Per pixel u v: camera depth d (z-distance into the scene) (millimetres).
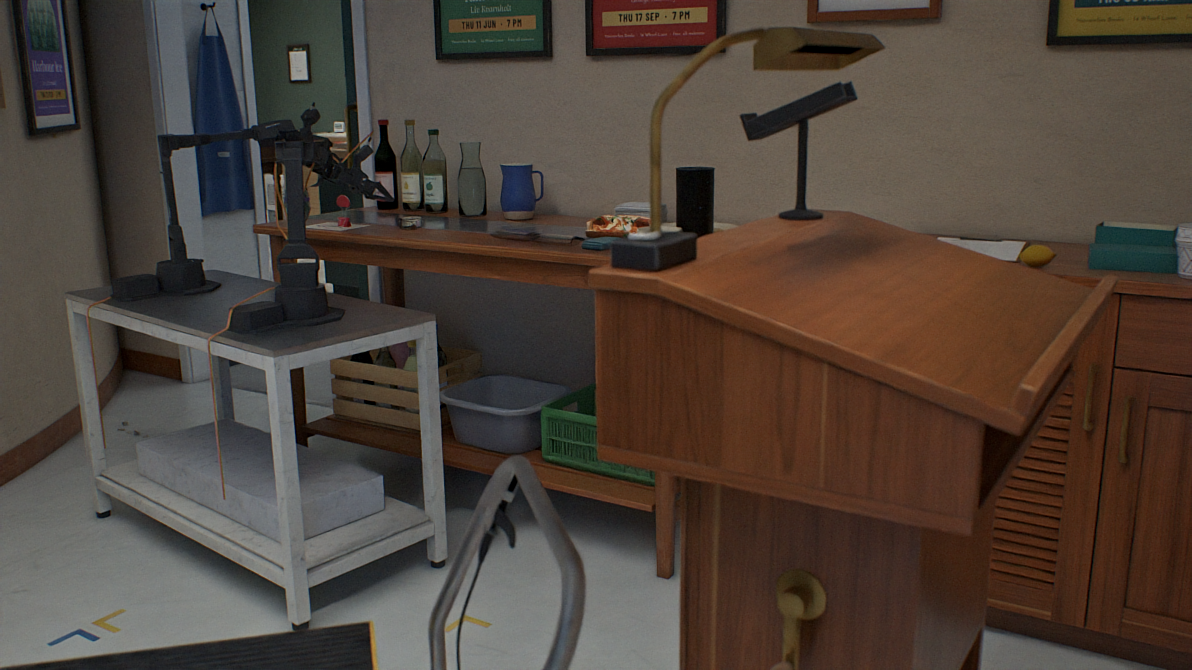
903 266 1335
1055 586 2356
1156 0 2418
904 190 2829
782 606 1174
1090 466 2263
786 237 1356
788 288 1142
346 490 2772
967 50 2670
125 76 4474
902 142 2805
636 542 3009
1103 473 2252
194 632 2540
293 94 9329
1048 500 2330
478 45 3456
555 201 3435
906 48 2749
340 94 9031
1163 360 2144
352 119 3886
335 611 2636
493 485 1270
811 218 1495
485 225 3181
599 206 3350
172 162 4436
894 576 1130
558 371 3572
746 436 1077
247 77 4805
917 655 1154
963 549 1304
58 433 3838
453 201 3661
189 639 2508
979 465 965
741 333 1056
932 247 1470
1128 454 2217
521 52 3359
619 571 2833
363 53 3721
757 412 1064
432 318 2712
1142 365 2167
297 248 2644
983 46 2648
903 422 985
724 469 1099
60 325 3894
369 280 3935
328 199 6296
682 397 1108
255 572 2620
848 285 1201
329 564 2584
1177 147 2466
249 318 2526
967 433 955
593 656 2417
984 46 2647
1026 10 2578
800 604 1162
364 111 3775
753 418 1068
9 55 3552
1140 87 2482
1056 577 2351
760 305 1066
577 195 3385
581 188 3371
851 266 1284
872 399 997
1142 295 2145
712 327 1072
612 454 1171
